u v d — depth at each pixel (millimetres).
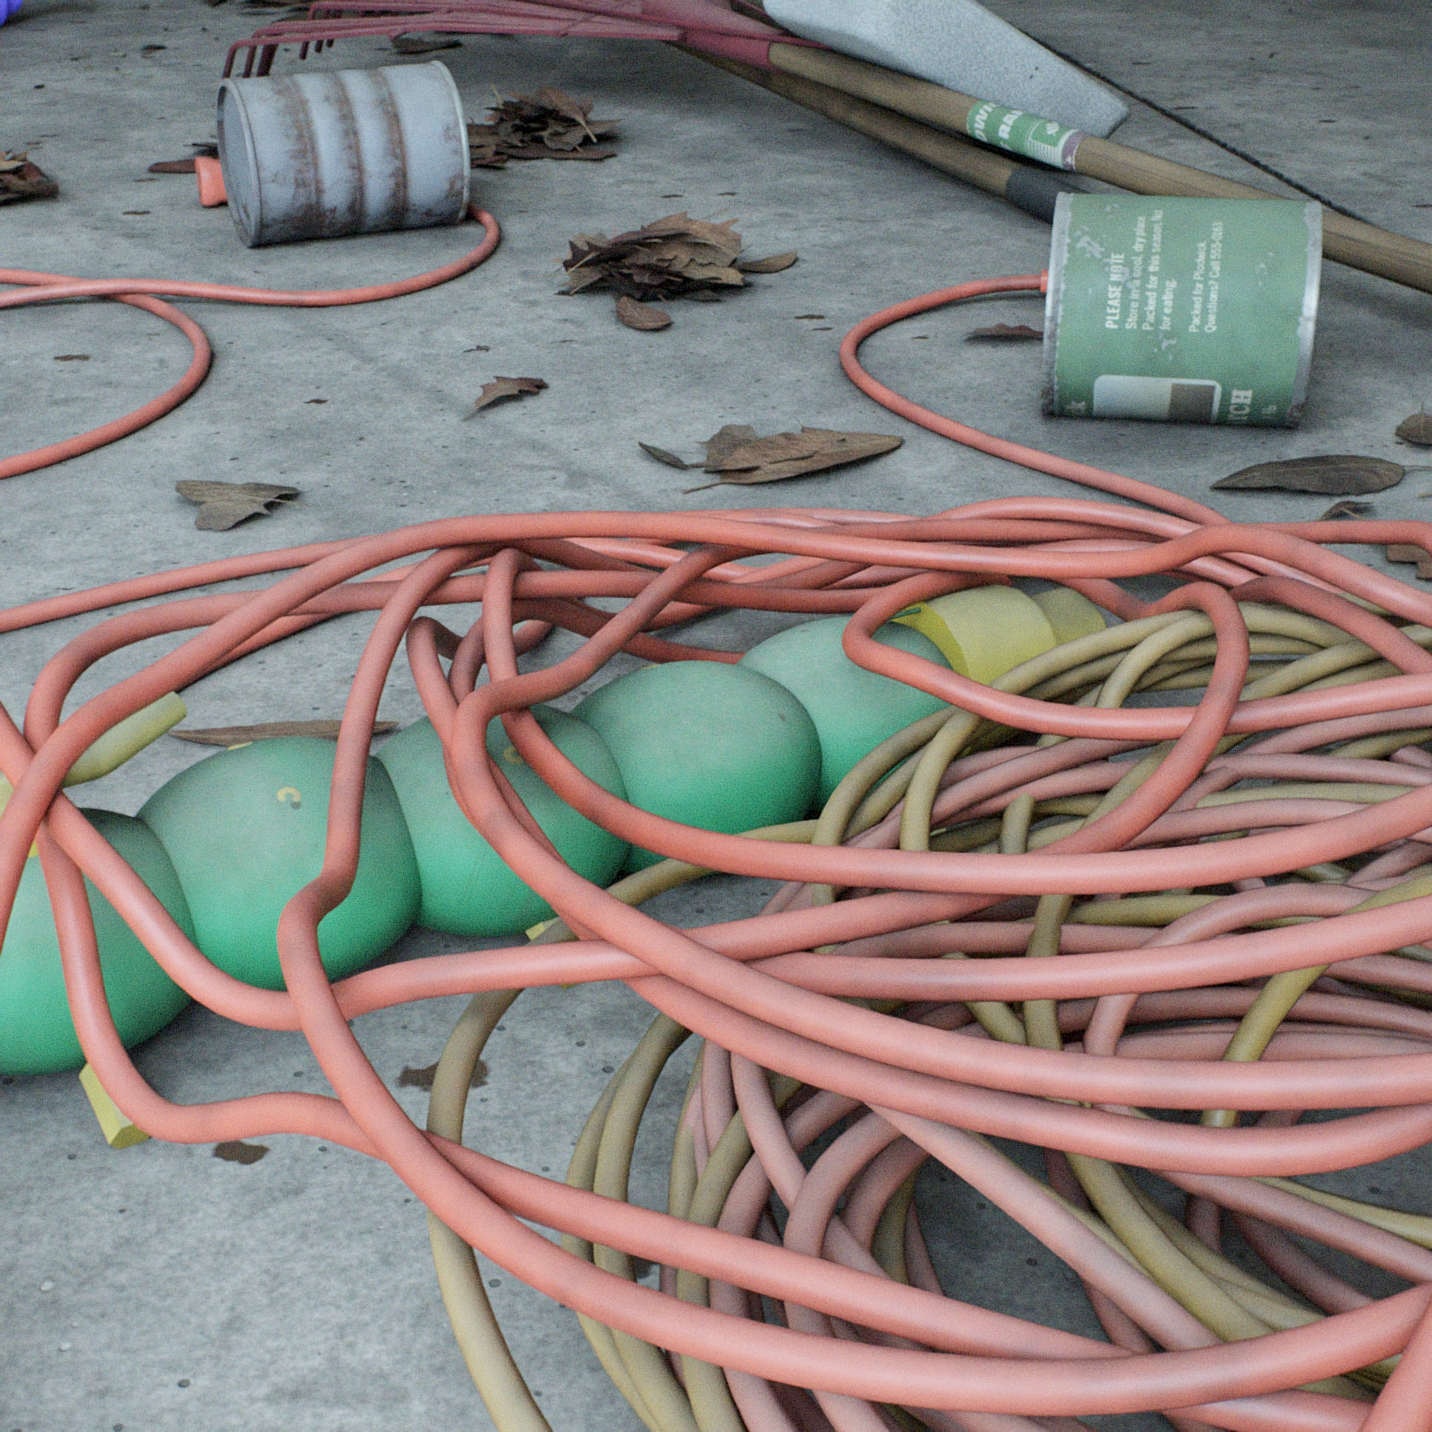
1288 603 591
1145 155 1200
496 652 565
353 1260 466
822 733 610
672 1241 351
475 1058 428
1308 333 902
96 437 952
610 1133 439
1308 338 903
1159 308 912
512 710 529
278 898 519
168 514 881
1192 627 594
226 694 725
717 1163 416
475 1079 526
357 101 1254
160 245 1296
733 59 1510
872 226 1317
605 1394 429
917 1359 321
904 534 733
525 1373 435
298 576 560
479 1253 468
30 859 506
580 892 415
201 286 1157
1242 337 908
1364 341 1083
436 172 1275
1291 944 381
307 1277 462
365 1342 443
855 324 1122
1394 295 1160
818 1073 384
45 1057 503
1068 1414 316
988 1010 460
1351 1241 405
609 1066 530
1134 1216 391
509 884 548
